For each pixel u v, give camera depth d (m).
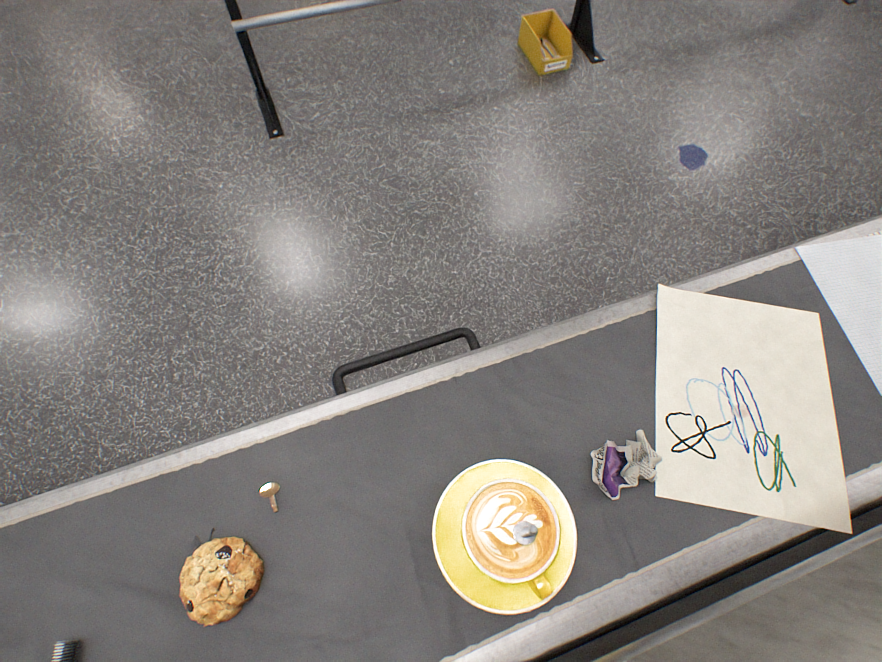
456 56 2.230
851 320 0.650
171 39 2.214
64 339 1.582
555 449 0.564
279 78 2.130
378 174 1.919
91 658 0.466
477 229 1.823
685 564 0.519
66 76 2.092
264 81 2.119
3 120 1.973
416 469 0.550
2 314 1.612
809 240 0.709
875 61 2.315
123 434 1.460
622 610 0.498
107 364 1.551
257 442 0.557
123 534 0.512
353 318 1.649
